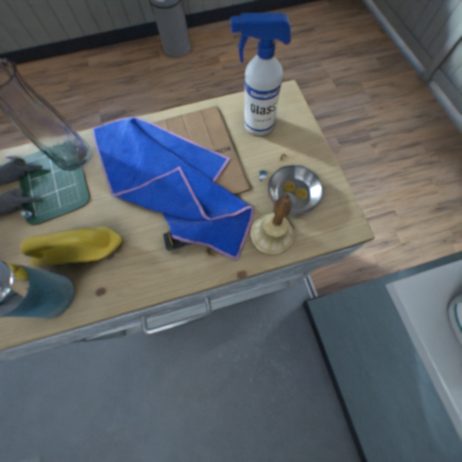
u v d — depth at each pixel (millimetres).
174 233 473
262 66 443
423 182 1550
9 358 566
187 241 473
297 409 1159
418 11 1746
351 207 523
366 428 922
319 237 502
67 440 1133
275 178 529
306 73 1880
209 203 522
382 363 678
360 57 1928
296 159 565
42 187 549
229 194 519
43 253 460
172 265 488
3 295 334
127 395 1190
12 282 342
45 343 511
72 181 553
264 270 482
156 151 560
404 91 1804
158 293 470
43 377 1222
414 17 1785
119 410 1170
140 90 1851
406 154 1621
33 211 530
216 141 580
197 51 1982
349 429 1126
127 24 1934
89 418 1161
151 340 1271
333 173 551
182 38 1863
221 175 549
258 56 436
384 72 1871
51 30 1835
